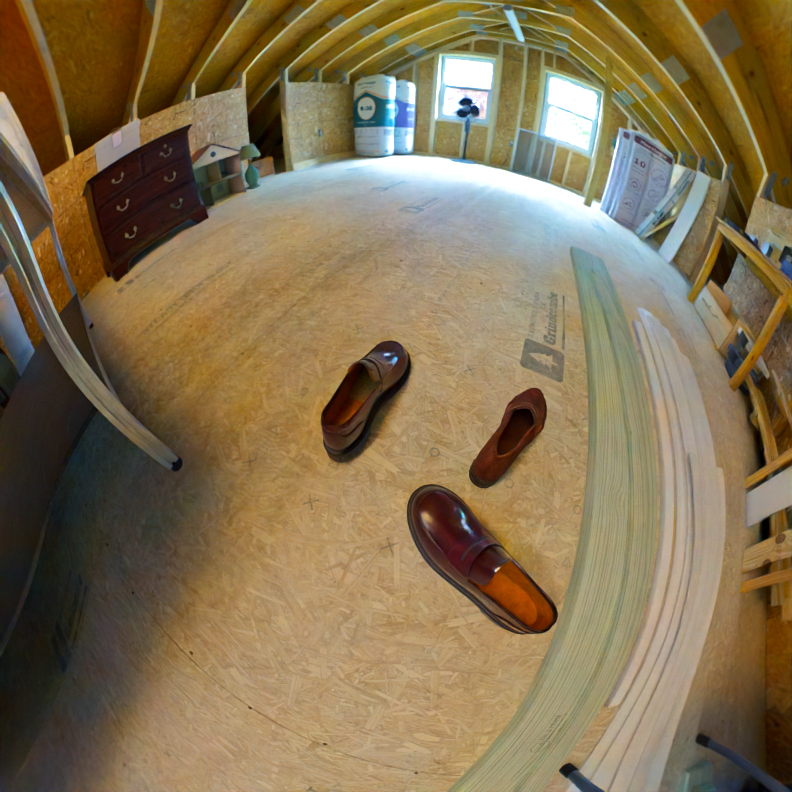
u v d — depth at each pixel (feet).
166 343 2.134
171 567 1.038
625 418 1.619
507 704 0.706
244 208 4.896
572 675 0.687
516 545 1.280
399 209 4.307
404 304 2.476
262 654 0.857
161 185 3.146
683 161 3.338
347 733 0.591
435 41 4.970
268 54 3.126
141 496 1.256
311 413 1.742
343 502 1.411
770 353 1.342
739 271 2.149
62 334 0.476
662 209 4.798
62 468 0.572
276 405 1.766
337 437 1.358
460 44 5.156
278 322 2.290
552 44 2.837
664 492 1.341
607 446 1.507
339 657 0.913
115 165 1.632
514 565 1.029
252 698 0.645
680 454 1.525
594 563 1.076
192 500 1.316
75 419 0.742
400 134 9.534
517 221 4.414
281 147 12.354
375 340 2.169
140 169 2.366
